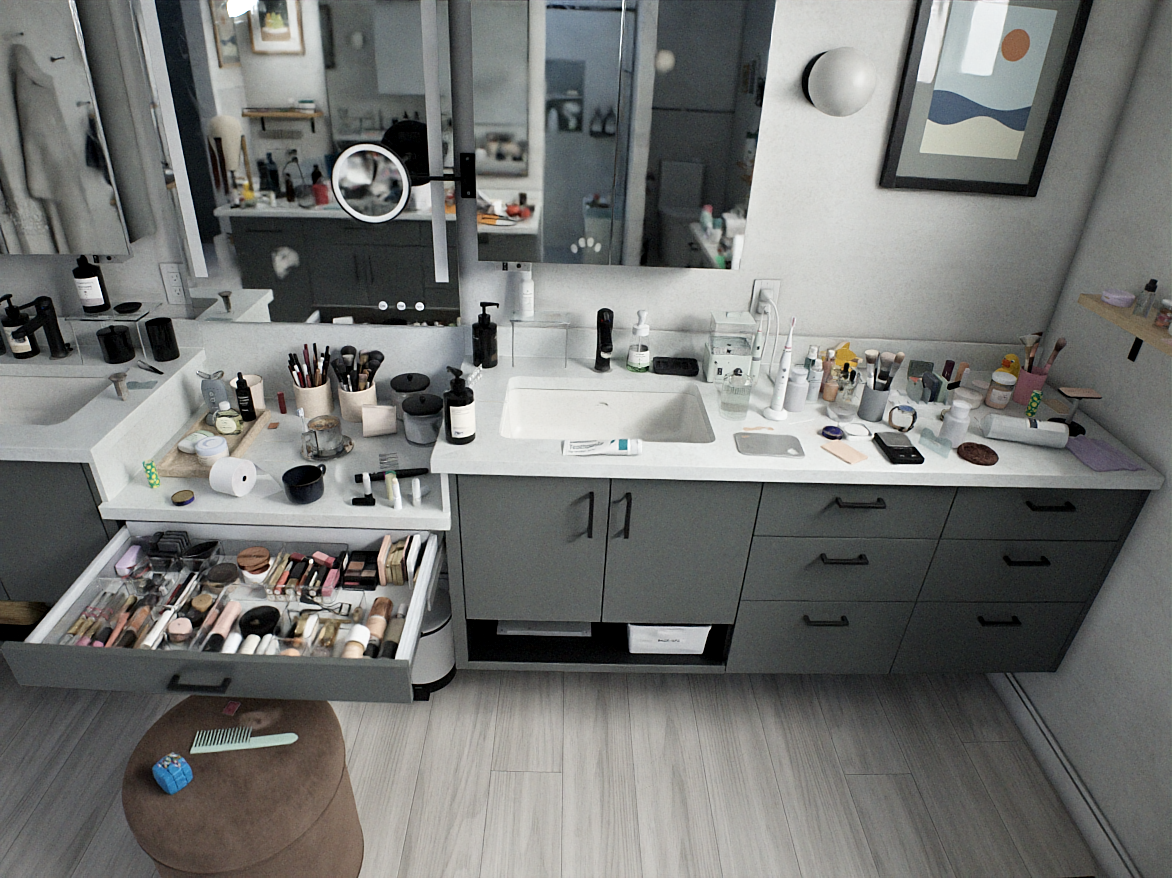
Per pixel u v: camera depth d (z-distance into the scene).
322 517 1.587
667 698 2.108
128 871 1.582
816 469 1.534
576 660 1.864
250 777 1.345
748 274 1.903
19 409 1.921
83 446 1.504
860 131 1.721
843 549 1.670
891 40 1.619
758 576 1.709
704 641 1.868
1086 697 1.776
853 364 1.917
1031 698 1.998
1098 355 1.781
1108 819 1.666
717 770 1.899
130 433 1.666
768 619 1.780
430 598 1.504
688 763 1.916
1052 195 1.796
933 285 1.920
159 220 1.813
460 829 1.728
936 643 1.833
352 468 1.752
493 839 1.709
